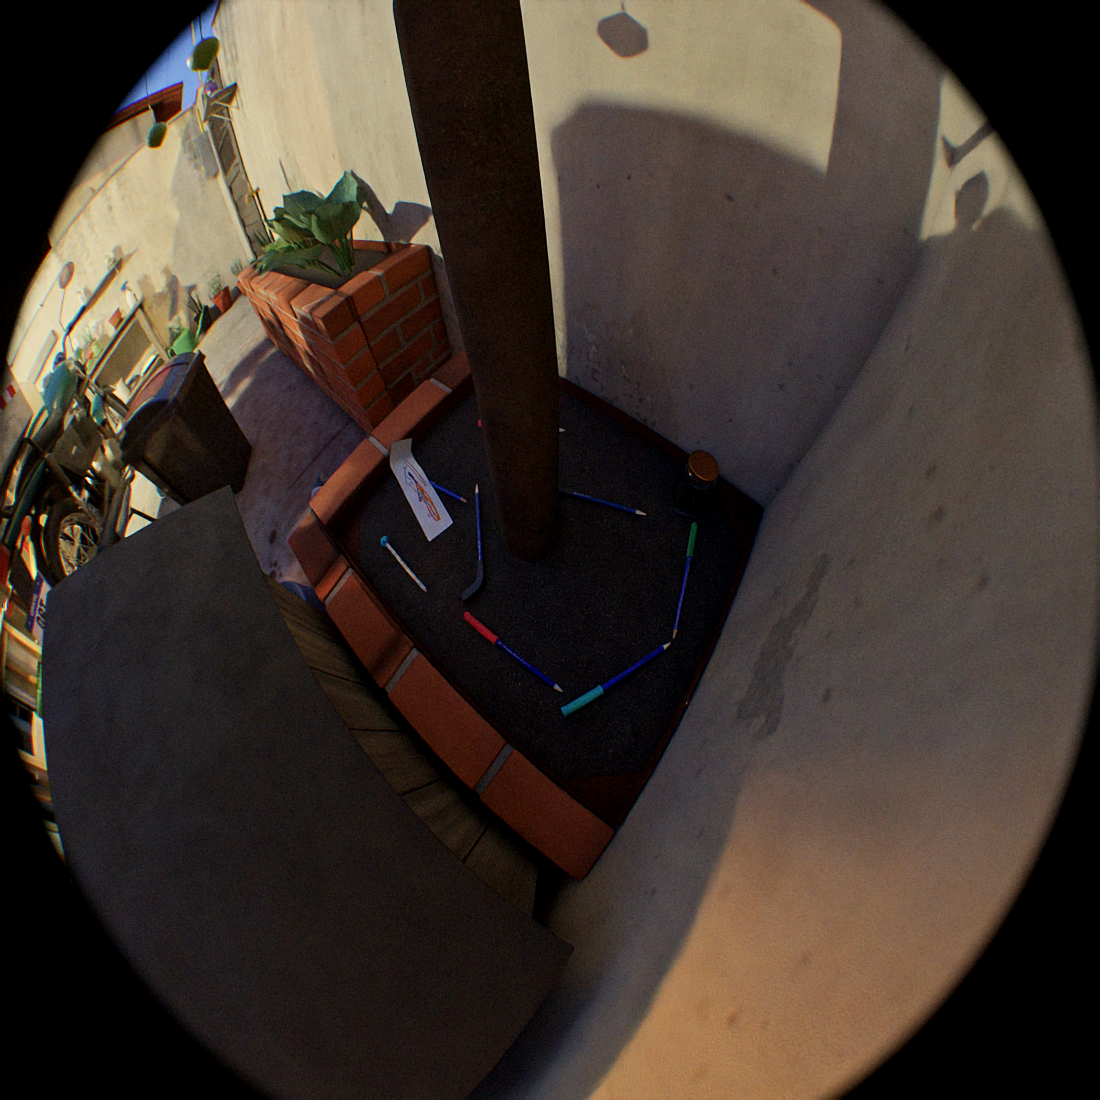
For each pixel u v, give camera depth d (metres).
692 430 0.617
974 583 0.068
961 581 0.079
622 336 0.578
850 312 0.274
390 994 0.094
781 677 0.248
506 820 0.392
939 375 0.125
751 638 0.368
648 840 0.289
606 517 0.634
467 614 0.547
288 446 0.975
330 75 0.321
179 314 1.516
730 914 0.117
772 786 0.171
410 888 0.160
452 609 0.565
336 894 0.133
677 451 0.672
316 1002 0.063
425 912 0.151
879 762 0.092
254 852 0.120
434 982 0.112
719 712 0.340
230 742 0.164
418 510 0.650
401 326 0.776
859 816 0.085
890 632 0.130
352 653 0.558
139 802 0.070
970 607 0.068
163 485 0.657
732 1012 0.056
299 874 0.129
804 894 0.083
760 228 0.293
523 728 0.483
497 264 0.217
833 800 0.109
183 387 0.551
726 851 0.168
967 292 0.075
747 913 0.107
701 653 0.523
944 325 0.114
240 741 0.170
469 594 0.563
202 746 0.145
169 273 1.189
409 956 0.121
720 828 0.195
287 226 0.640
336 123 0.463
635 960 0.147
